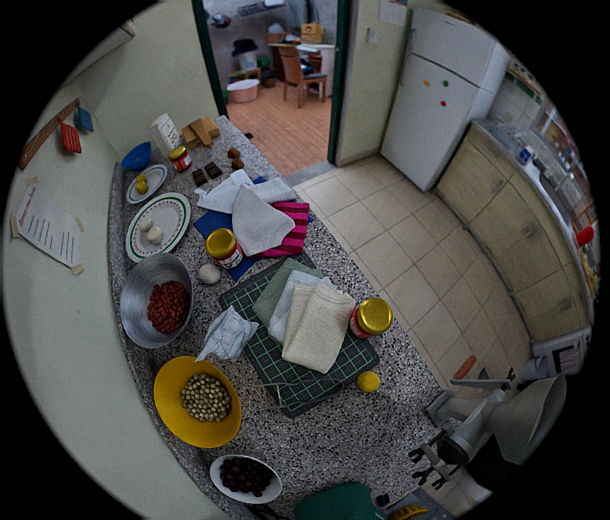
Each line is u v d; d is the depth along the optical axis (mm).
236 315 308
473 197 1262
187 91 640
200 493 191
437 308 1269
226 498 213
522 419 84
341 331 376
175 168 587
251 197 488
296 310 383
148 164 654
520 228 936
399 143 1523
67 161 258
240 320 327
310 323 368
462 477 627
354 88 1078
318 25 1437
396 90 1210
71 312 210
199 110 768
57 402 82
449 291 1314
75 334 198
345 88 1096
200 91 679
